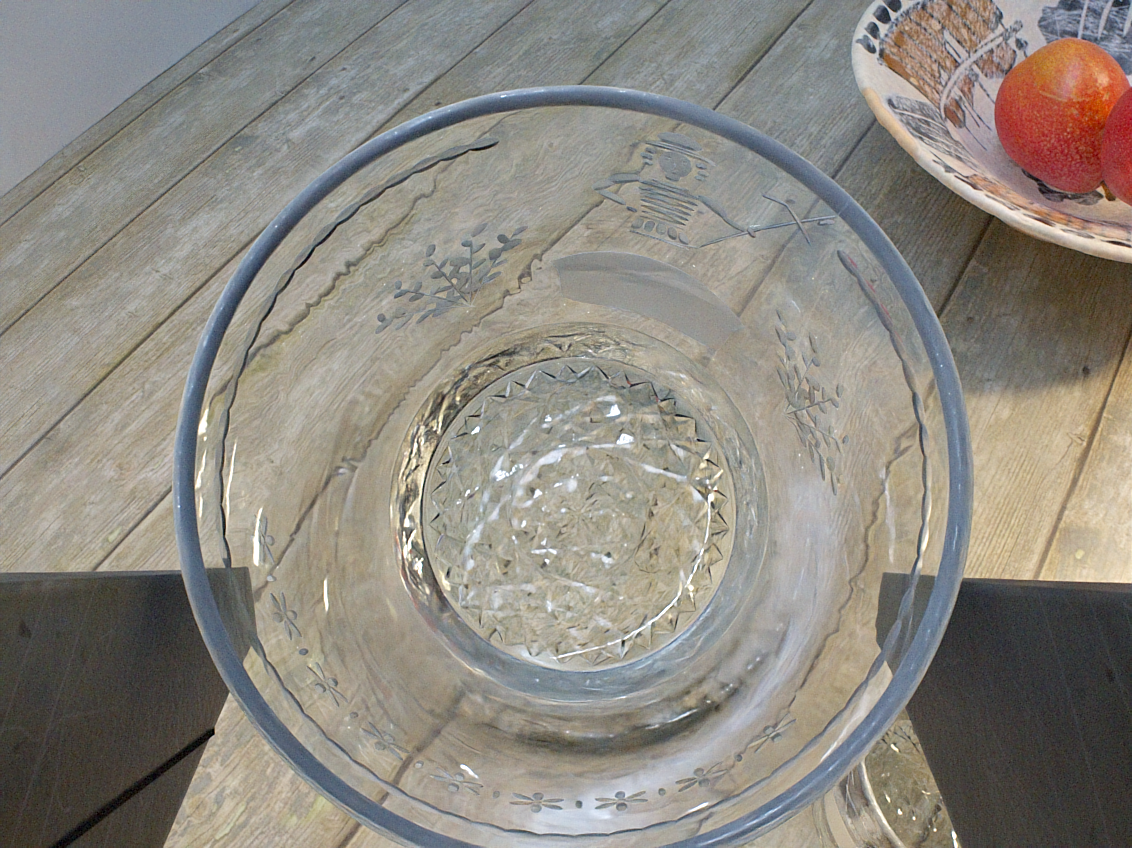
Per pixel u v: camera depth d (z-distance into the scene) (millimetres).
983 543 367
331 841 326
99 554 406
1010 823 71
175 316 487
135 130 593
